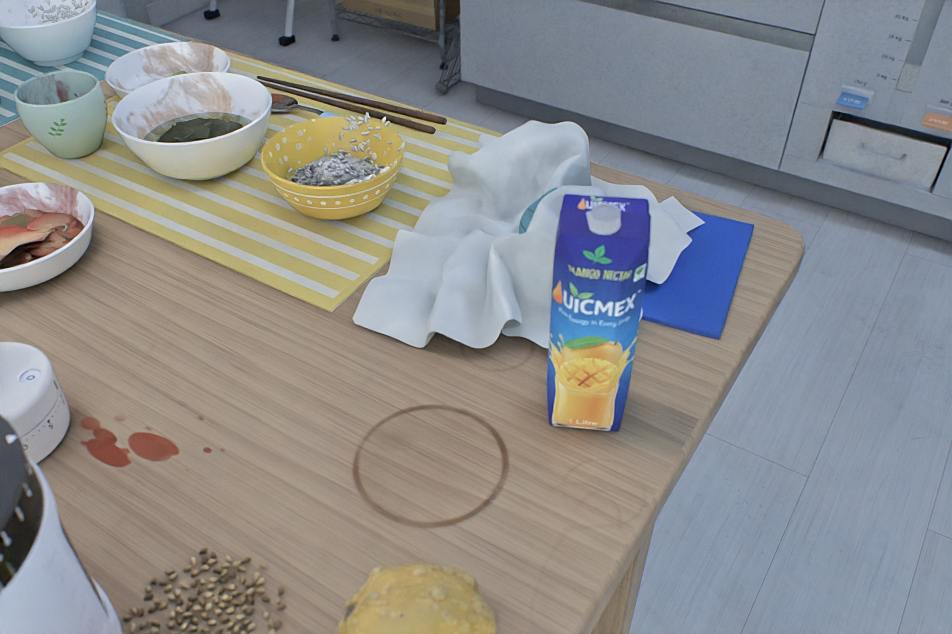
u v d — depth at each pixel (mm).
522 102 2393
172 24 2941
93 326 621
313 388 572
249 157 764
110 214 729
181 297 646
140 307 637
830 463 1458
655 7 1954
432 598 383
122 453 529
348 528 487
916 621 1235
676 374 580
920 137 1993
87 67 954
